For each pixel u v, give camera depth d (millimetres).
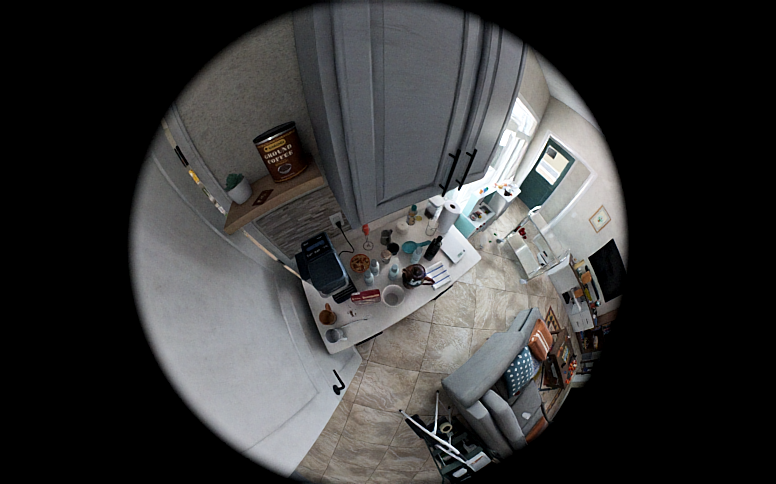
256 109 210
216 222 313
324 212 710
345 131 204
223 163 259
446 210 858
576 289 969
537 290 1481
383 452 501
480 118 270
